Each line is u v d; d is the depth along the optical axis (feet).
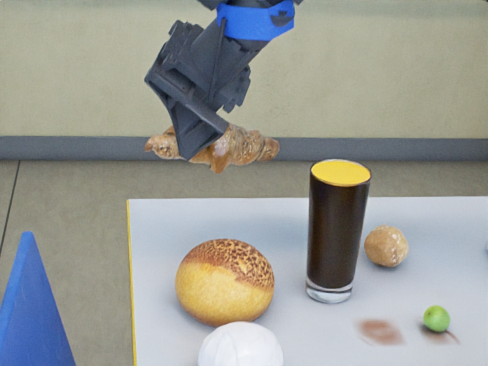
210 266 3.336
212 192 9.896
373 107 10.582
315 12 10.048
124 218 9.287
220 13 3.216
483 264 3.876
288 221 4.113
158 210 4.136
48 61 9.939
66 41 9.872
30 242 3.249
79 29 9.835
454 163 10.897
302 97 10.435
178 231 3.979
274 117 10.497
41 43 9.851
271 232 4.017
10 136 10.218
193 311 3.348
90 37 9.883
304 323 3.427
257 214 4.154
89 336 7.520
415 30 10.260
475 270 3.829
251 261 3.378
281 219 4.125
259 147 3.698
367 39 10.240
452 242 4.027
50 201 9.517
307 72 10.320
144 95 10.217
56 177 10.005
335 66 10.328
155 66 3.289
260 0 3.149
